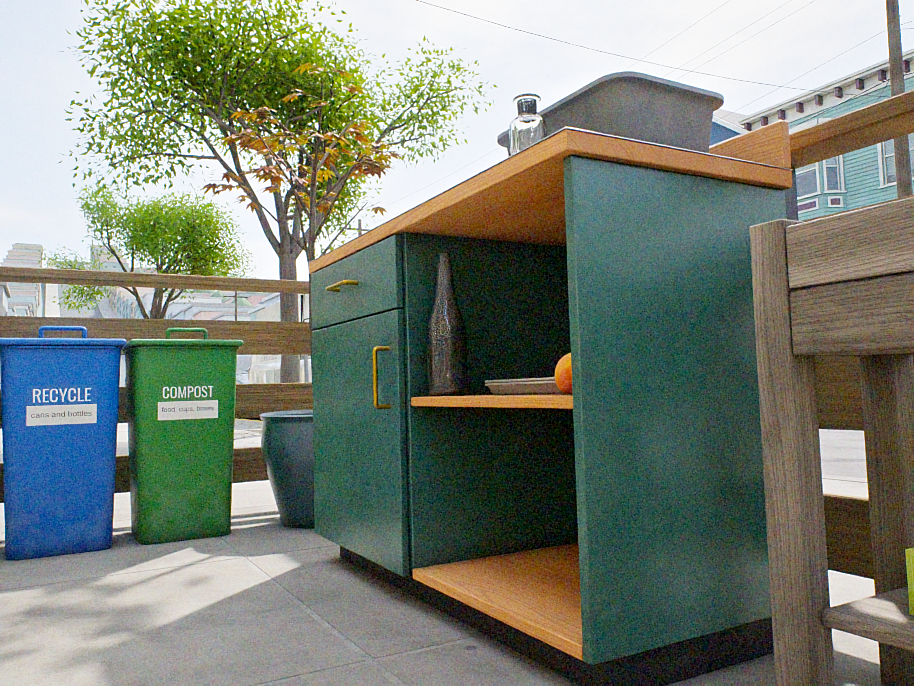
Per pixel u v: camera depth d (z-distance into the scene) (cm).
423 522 159.0
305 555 213.4
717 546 119.6
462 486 164.3
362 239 178.9
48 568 206.1
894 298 88.4
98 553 224.2
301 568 197.8
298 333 311.9
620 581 109.2
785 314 101.1
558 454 177.9
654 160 117.2
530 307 177.2
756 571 123.6
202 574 194.2
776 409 102.1
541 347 177.8
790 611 99.9
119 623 154.0
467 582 144.6
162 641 141.9
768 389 103.3
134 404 238.7
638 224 116.5
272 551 220.1
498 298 172.9
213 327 294.9
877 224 90.4
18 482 218.4
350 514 184.3
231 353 250.6
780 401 101.6
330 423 198.0
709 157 123.6
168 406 239.7
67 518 224.3
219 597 171.6
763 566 124.5
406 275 161.6
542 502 174.5
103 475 229.6
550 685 115.8
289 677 122.4
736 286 126.6
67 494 224.6
